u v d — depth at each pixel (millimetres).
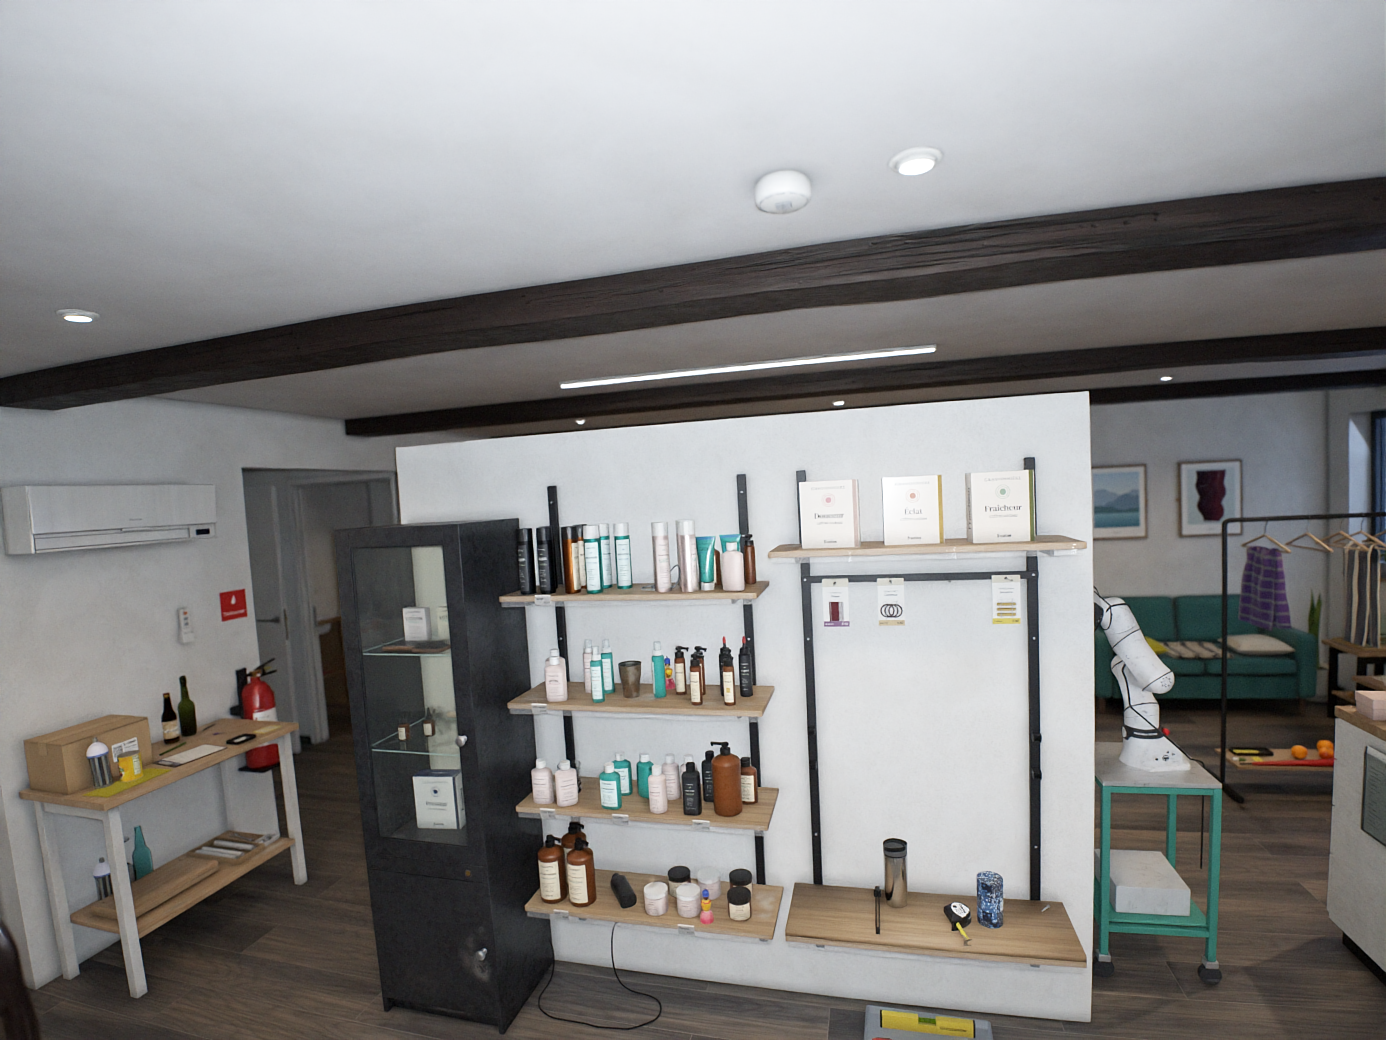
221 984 2477
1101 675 4806
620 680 2420
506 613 2360
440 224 1383
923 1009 2220
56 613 2607
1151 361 3095
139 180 1098
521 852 2383
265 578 4903
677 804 2197
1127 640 2307
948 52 901
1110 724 4671
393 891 2273
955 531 2101
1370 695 2214
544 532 2180
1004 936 1937
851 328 2532
